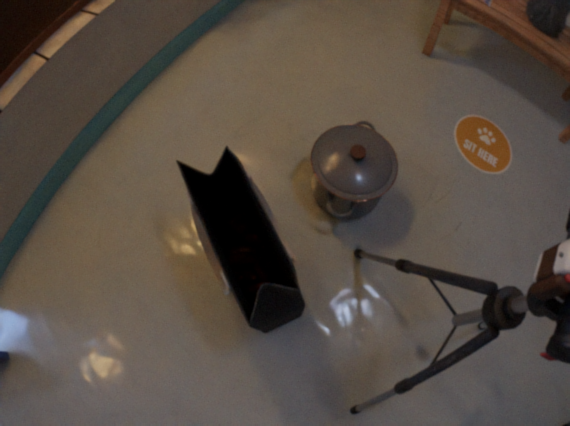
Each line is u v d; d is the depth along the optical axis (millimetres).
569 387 911
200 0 1366
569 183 1231
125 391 958
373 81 1397
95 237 1151
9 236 1063
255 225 1161
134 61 1263
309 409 952
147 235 1154
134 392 959
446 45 1507
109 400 942
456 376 973
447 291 1080
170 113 1340
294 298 722
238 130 1303
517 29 1034
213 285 1095
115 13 1019
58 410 910
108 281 1094
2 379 927
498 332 476
